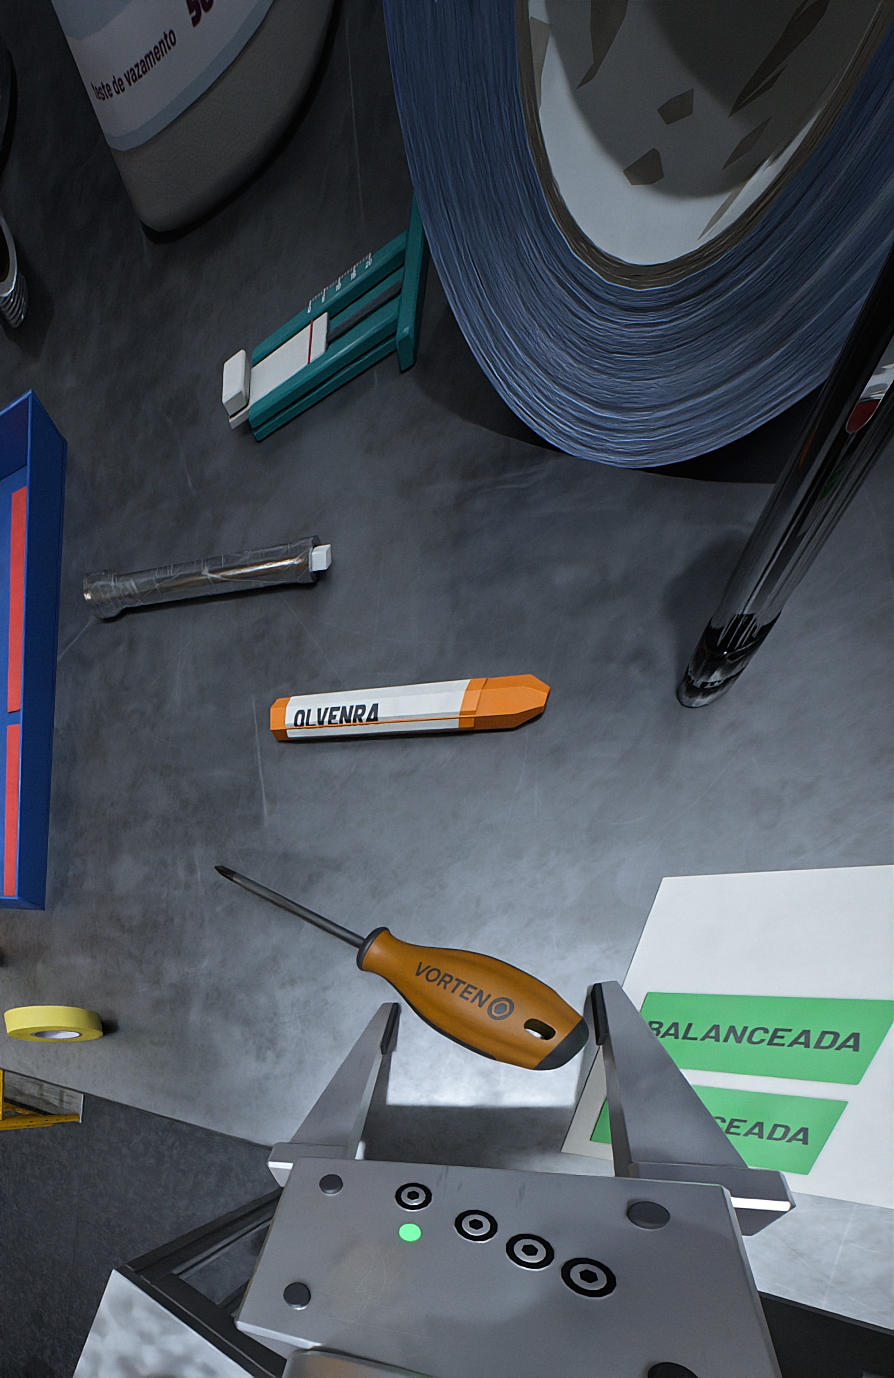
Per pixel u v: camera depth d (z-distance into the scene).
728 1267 0.073
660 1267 0.076
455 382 0.148
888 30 0.072
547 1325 0.076
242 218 0.167
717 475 0.127
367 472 0.164
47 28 0.185
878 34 0.073
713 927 0.144
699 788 0.140
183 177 0.163
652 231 0.102
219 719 0.208
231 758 0.209
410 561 0.163
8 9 0.191
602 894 0.156
